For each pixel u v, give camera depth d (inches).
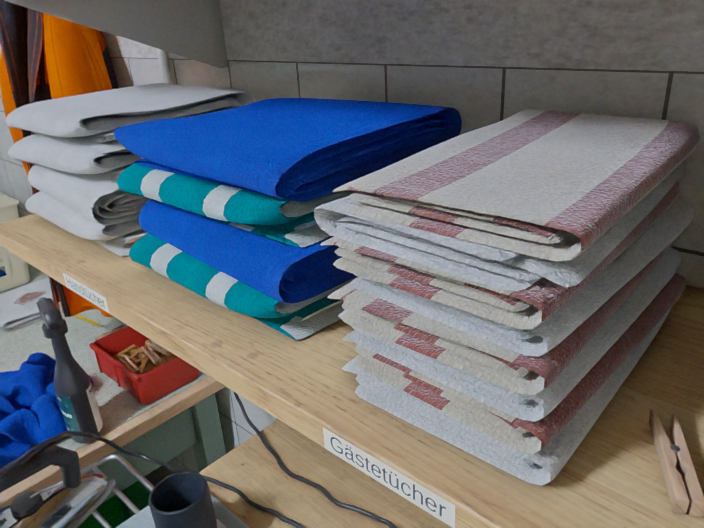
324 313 19.27
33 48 39.35
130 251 23.36
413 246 12.65
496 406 12.39
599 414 13.66
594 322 12.83
